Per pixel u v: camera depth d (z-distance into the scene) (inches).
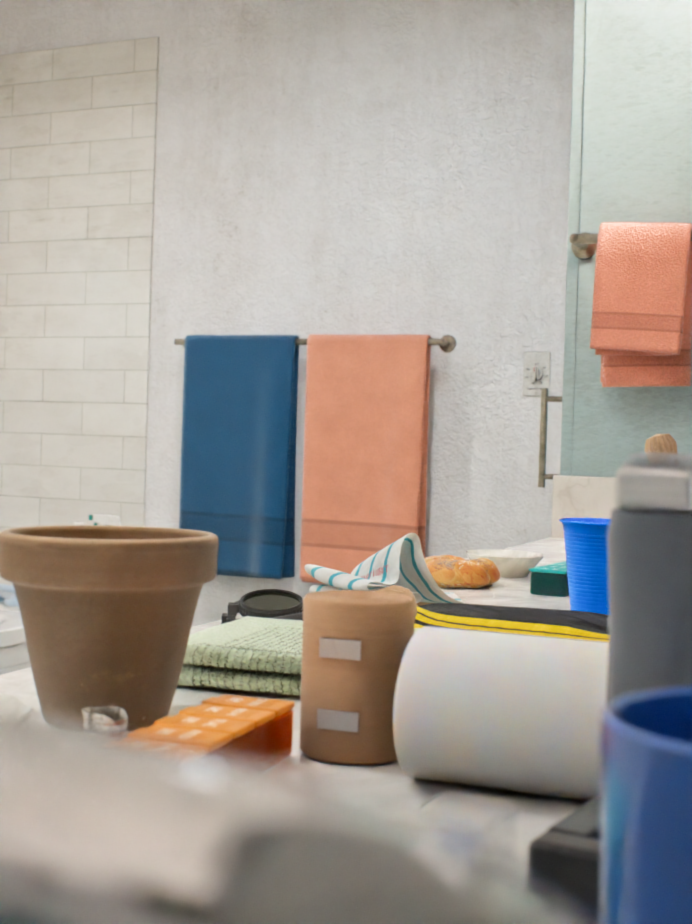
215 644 30.99
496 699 20.84
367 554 134.95
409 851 2.78
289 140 142.24
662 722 11.11
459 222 134.46
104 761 3.08
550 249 130.62
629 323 75.05
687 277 73.87
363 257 138.81
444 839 2.89
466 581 50.92
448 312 135.02
